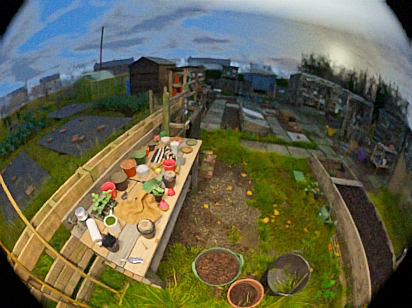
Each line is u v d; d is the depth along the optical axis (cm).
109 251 56.6
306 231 143.9
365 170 251.2
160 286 78.2
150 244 67.4
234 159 297.1
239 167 274.2
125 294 70.2
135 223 78.0
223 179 243.2
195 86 471.1
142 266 54.1
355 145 341.0
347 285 45.7
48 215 45.2
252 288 82.0
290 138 405.6
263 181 232.4
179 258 122.4
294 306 52.0
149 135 169.8
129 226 75.3
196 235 151.5
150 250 63.9
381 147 216.7
